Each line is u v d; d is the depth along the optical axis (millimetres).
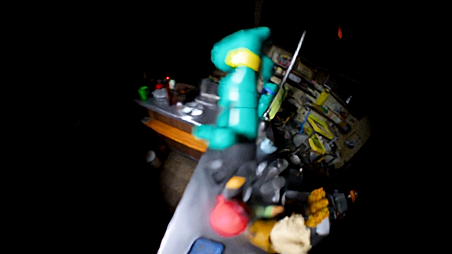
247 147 148
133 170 935
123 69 1243
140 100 641
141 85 841
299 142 1471
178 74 1766
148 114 932
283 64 984
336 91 823
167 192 917
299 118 1636
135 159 1056
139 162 1052
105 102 1093
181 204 266
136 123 1209
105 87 990
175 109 654
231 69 175
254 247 176
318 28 564
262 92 1348
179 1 801
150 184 908
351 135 1088
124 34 790
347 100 789
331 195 463
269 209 274
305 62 873
